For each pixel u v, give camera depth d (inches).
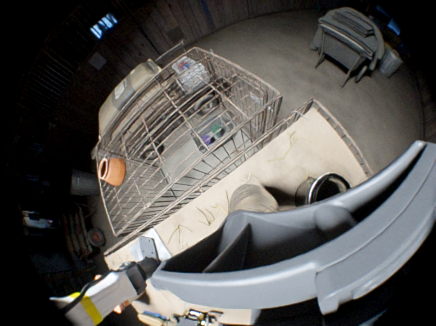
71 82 34.22
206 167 45.82
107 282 4.32
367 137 32.32
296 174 10.72
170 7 39.94
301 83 45.17
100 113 28.01
